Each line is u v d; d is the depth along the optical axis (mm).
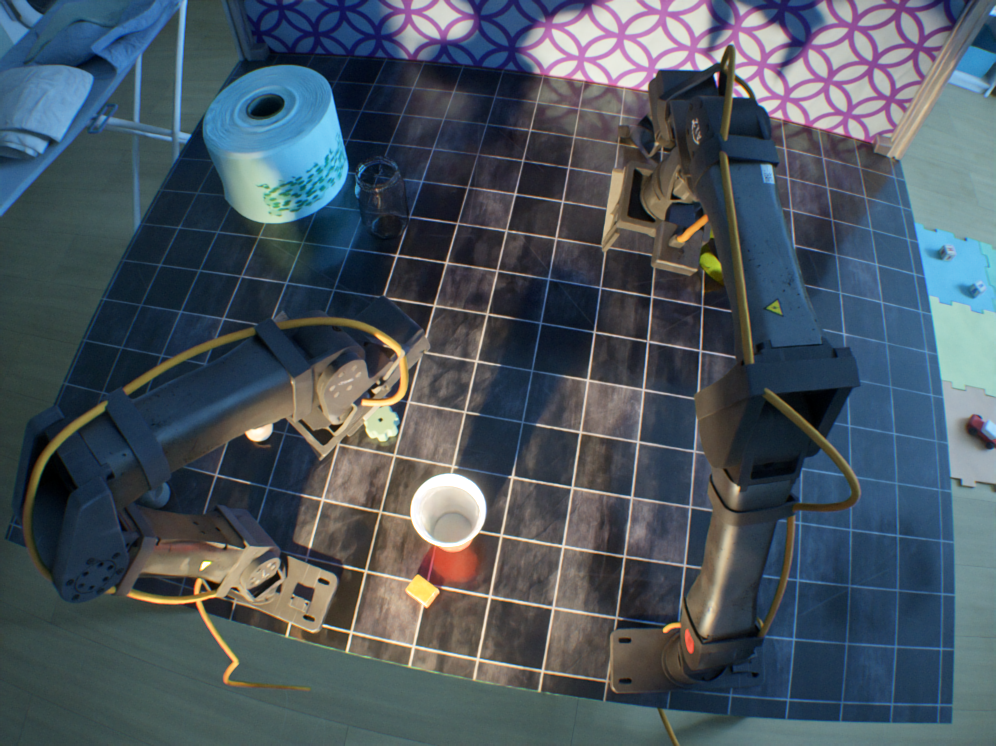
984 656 1372
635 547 807
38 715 1269
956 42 871
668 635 749
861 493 839
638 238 1017
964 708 1316
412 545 804
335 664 1383
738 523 534
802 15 950
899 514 825
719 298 972
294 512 818
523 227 1022
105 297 958
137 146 1440
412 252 997
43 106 905
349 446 859
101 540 402
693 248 622
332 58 1210
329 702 1344
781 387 433
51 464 428
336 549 799
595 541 810
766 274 472
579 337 937
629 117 1141
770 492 520
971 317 1816
